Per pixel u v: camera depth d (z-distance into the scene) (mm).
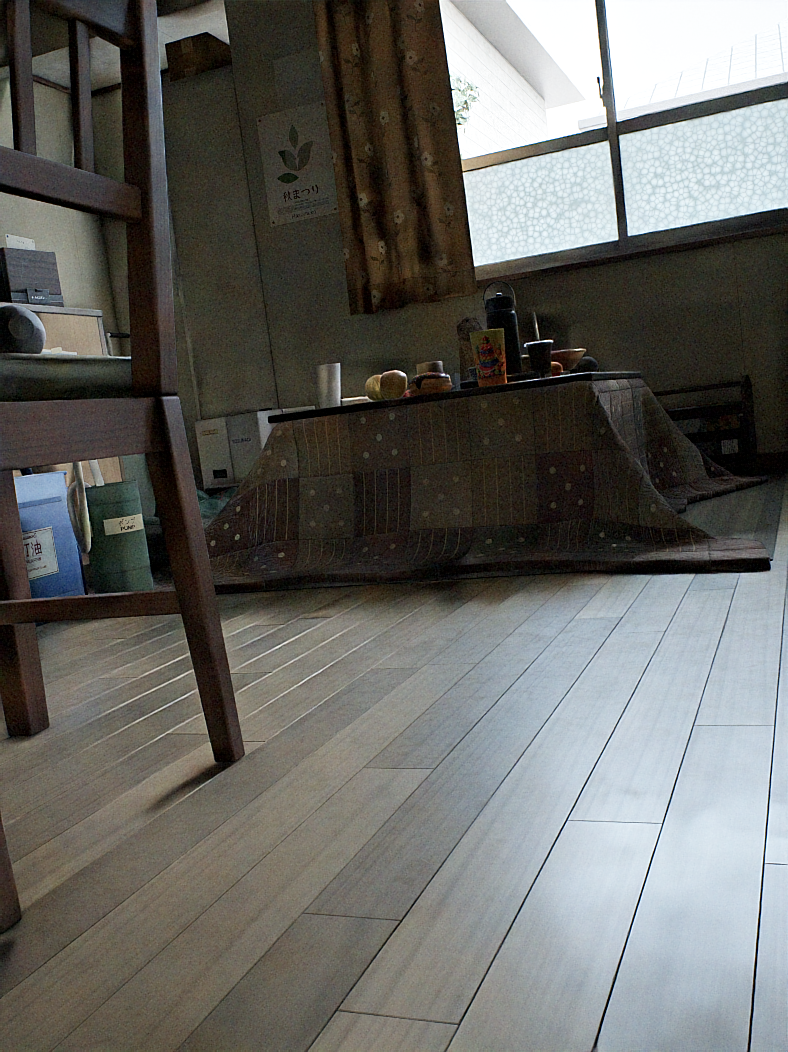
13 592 1253
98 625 2047
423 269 3760
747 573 1725
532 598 1748
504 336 2447
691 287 3487
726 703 1050
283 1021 582
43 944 713
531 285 3689
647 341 3566
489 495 2267
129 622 2036
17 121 838
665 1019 539
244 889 760
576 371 2525
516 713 1108
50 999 639
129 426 978
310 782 973
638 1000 559
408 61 3619
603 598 1670
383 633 1616
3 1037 603
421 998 588
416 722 1122
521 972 601
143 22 977
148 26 983
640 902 666
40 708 1283
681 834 758
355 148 3730
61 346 2563
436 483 2318
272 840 845
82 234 5753
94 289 5813
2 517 1245
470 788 905
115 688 1472
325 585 2170
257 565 2401
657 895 672
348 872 766
